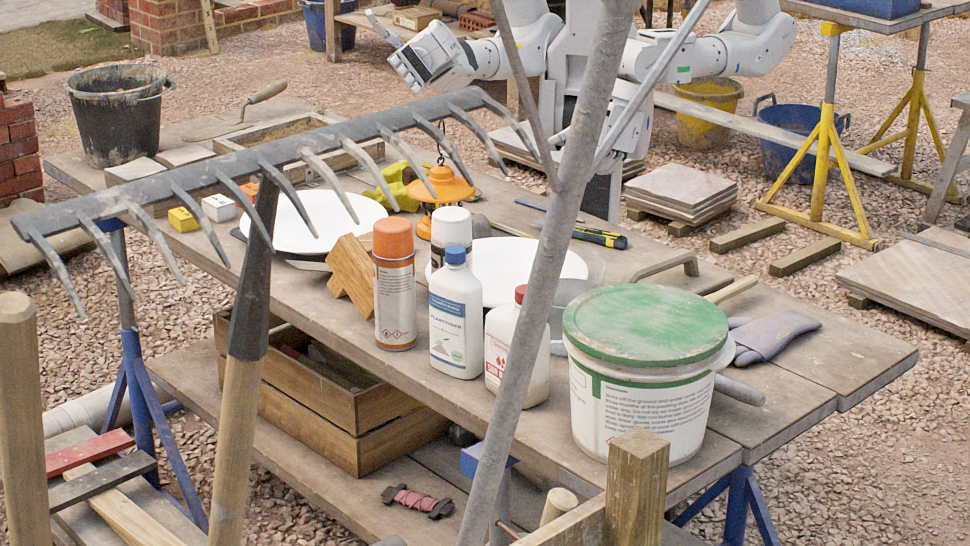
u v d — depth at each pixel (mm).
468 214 2065
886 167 4351
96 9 7191
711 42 2511
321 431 2701
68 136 5371
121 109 2749
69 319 3891
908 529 2948
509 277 2327
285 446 2767
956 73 6288
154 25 6414
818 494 3076
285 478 2700
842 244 4396
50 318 3892
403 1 6300
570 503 1481
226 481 980
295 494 3076
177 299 4002
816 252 4246
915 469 3164
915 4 4158
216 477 987
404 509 2565
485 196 2689
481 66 2548
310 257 2419
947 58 6531
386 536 2485
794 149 4802
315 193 2589
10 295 780
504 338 1907
